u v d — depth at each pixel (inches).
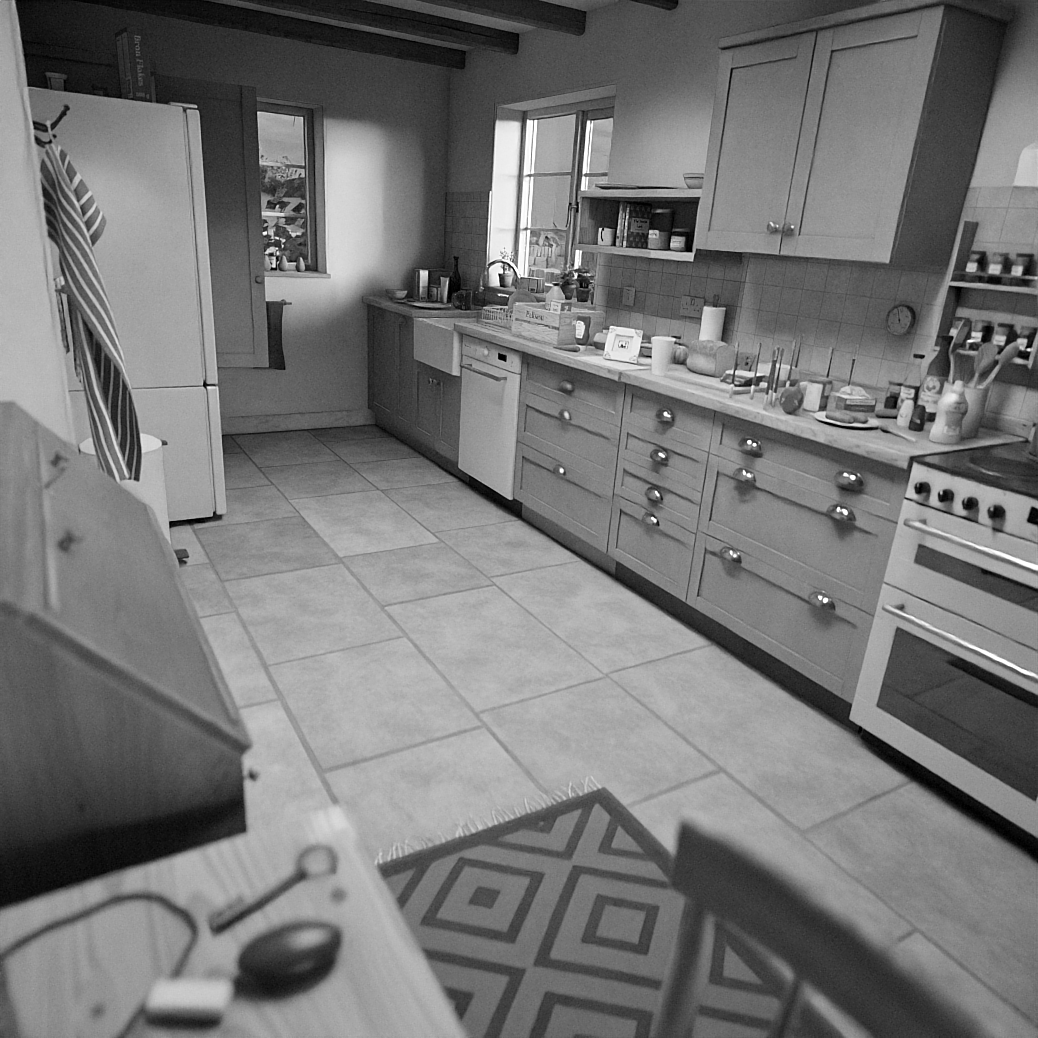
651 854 74.60
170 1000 26.75
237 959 28.20
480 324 167.10
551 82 167.10
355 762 85.05
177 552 129.14
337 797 79.57
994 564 75.85
